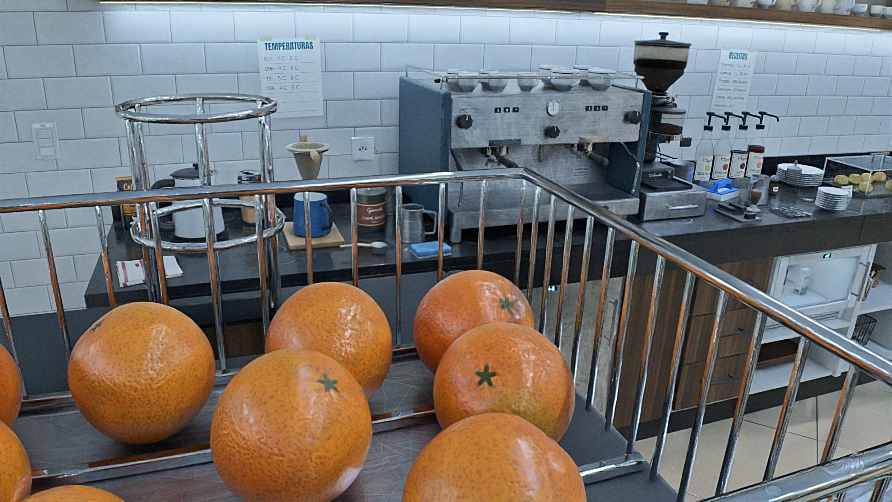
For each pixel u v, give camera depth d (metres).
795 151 3.132
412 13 2.282
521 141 2.016
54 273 0.356
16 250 2.101
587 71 2.204
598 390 2.370
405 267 1.889
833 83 3.069
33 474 0.303
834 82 3.069
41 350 0.427
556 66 2.222
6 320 0.355
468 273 0.394
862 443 2.592
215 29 2.083
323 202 1.993
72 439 0.341
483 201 0.432
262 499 0.272
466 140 1.952
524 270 2.034
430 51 2.351
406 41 2.309
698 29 2.703
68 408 0.368
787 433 2.655
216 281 0.390
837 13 2.785
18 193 2.045
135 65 2.039
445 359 0.326
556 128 2.012
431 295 0.392
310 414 0.270
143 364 0.310
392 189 2.327
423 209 2.020
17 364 0.365
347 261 1.876
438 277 0.441
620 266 2.161
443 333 0.372
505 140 1.993
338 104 2.305
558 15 2.470
